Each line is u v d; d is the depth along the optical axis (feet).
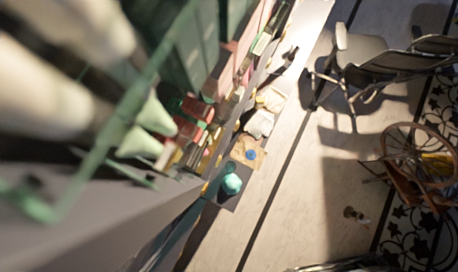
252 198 6.729
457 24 8.002
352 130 7.166
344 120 7.246
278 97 4.720
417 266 6.249
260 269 6.287
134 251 1.020
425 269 6.116
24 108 0.358
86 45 0.453
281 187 6.791
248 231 6.519
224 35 1.361
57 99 0.407
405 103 7.349
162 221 1.362
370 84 5.288
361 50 5.892
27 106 0.360
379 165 6.901
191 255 6.394
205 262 6.347
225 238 6.484
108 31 0.449
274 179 6.848
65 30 0.400
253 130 4.534
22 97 0.347
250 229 6.531
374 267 5.633
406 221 6.521
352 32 7.987
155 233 1.329
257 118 4.547
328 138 7.117
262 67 4.113
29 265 0.351
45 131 0.438
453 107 7.295
